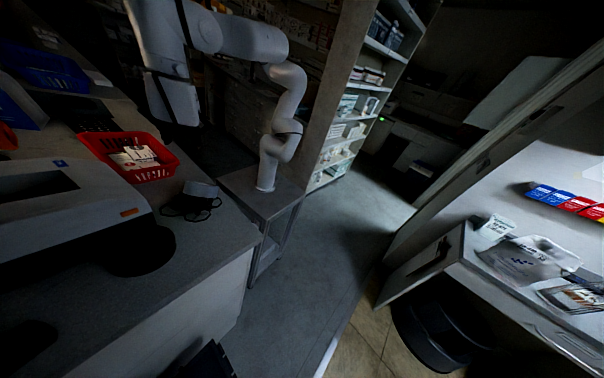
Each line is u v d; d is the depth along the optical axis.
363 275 1.730
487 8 2.928
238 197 0.917
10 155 0.668
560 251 0.824
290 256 1.655
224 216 0.686
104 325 0.420
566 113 1.003
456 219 1.282
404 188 3.153
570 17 2.679
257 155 2.621
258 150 2.530
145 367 0.623
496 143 1.514
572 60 1.973
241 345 1.142
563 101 1.189
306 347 1.218
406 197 3.153
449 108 3.419
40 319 0.416
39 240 0.410
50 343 0.394
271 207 0.927
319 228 2.018
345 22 1.325
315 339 1.261
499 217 1.112
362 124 2.349
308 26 1.835
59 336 0.404
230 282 0.710
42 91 0.949
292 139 0.789
